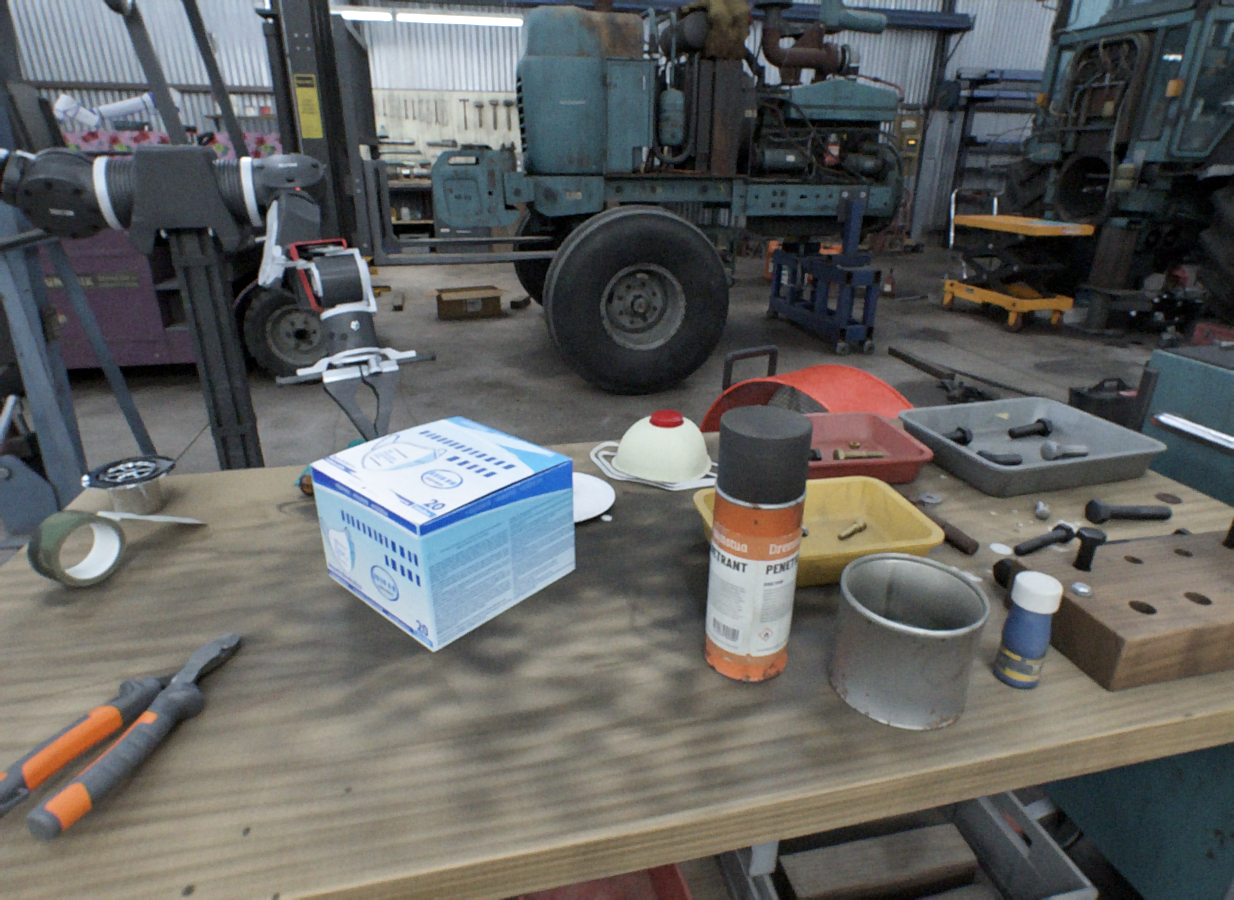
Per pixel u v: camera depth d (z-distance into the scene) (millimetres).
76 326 3560
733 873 999
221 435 1184
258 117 7586
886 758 462
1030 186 6155
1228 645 530
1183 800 1012
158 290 3627
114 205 1008
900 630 459
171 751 461
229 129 4306
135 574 653
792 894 962
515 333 5106
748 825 432
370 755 460
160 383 3956
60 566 606
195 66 7539
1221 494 928
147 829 407
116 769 418
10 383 3617
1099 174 5288
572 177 4091
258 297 3751
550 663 547
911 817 1138
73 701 502
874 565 542
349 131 3552
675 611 610
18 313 1705
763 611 504
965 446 953
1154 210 4890
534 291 5454
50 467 1958
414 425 3381
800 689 521
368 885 380
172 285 3596
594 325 3583
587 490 787
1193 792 996
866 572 542
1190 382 956
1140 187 4902
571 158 4053
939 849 1010
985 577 663
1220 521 769
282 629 581
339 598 623
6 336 3525
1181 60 4440
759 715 497
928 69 9351
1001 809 1414
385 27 7795
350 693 513
